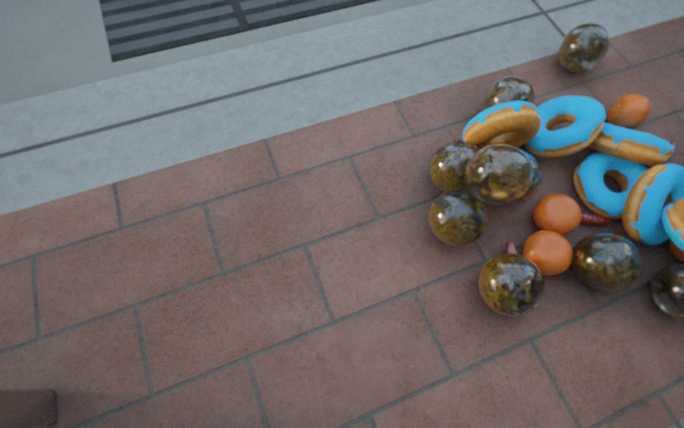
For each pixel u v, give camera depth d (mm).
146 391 380
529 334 420
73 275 425
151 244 445
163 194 473
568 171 514
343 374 395
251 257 443
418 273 444
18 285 418
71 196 466
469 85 572
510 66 592
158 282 426
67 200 463
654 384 404
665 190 418
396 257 451
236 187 481
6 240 439
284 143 513
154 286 424
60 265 429
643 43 628
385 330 415
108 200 466
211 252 444
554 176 510
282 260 444
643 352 418
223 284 429
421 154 515
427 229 469
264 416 375
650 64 608
